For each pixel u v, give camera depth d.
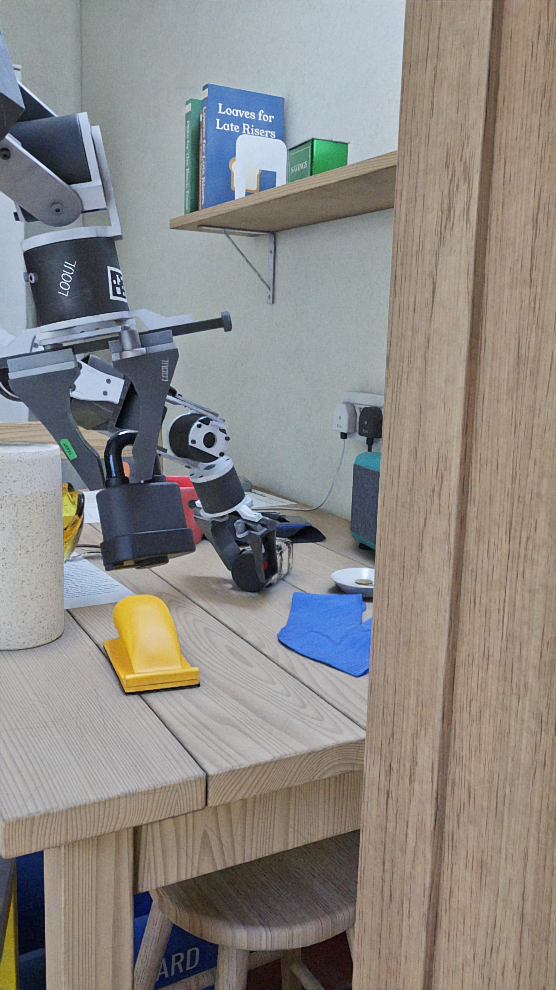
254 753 0.663
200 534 1.334
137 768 0.634
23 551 0.846
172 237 2.324
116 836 0.659
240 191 1.624
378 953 0.525
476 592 0.437
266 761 0.654
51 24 2.938
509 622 0.417
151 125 2.419
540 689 0.401
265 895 0.958
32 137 0.483
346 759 0.691
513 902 0.425
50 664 0.827
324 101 1.600
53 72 2.968
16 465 0.829
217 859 0.720
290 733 0.699
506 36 0.396
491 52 0.398
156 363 0.526
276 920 0.914
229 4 1.934
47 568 0.867
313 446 1.708
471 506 0.437
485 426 0.424
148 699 0.755
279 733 0.698
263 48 1.802
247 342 1.947
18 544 0.843
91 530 1.399
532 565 0.401
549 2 0.372
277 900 0.949
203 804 0.633
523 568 0.406
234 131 1.668
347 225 1.554
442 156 0.429
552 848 0.399
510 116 0.397
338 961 1.477
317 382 1.680
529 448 0.398
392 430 0.481
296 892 0.965
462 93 0.413
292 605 1.020
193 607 1.017
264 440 1.900
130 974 0.687
